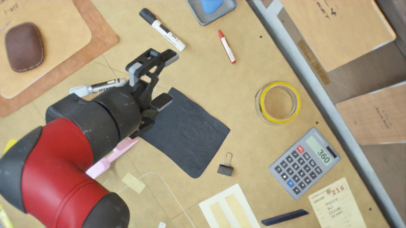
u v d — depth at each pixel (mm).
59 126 668
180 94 1177
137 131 824
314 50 875
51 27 1171
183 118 1174
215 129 1176
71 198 581
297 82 1197
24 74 1159
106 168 1146
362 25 655
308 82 1221
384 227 1182
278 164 1167
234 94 1187
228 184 1171
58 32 1171
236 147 1178
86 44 1172
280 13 1094
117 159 1162
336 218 1176
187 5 1197
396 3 567
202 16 1194
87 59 1173
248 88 1190
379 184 1157
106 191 608
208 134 1174
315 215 1176
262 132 1184
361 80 903
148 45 1185
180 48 1171
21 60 1130
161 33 1175
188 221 1160
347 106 888
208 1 1189
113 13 1186
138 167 1163
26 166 611
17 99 1157
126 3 1190
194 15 1185
